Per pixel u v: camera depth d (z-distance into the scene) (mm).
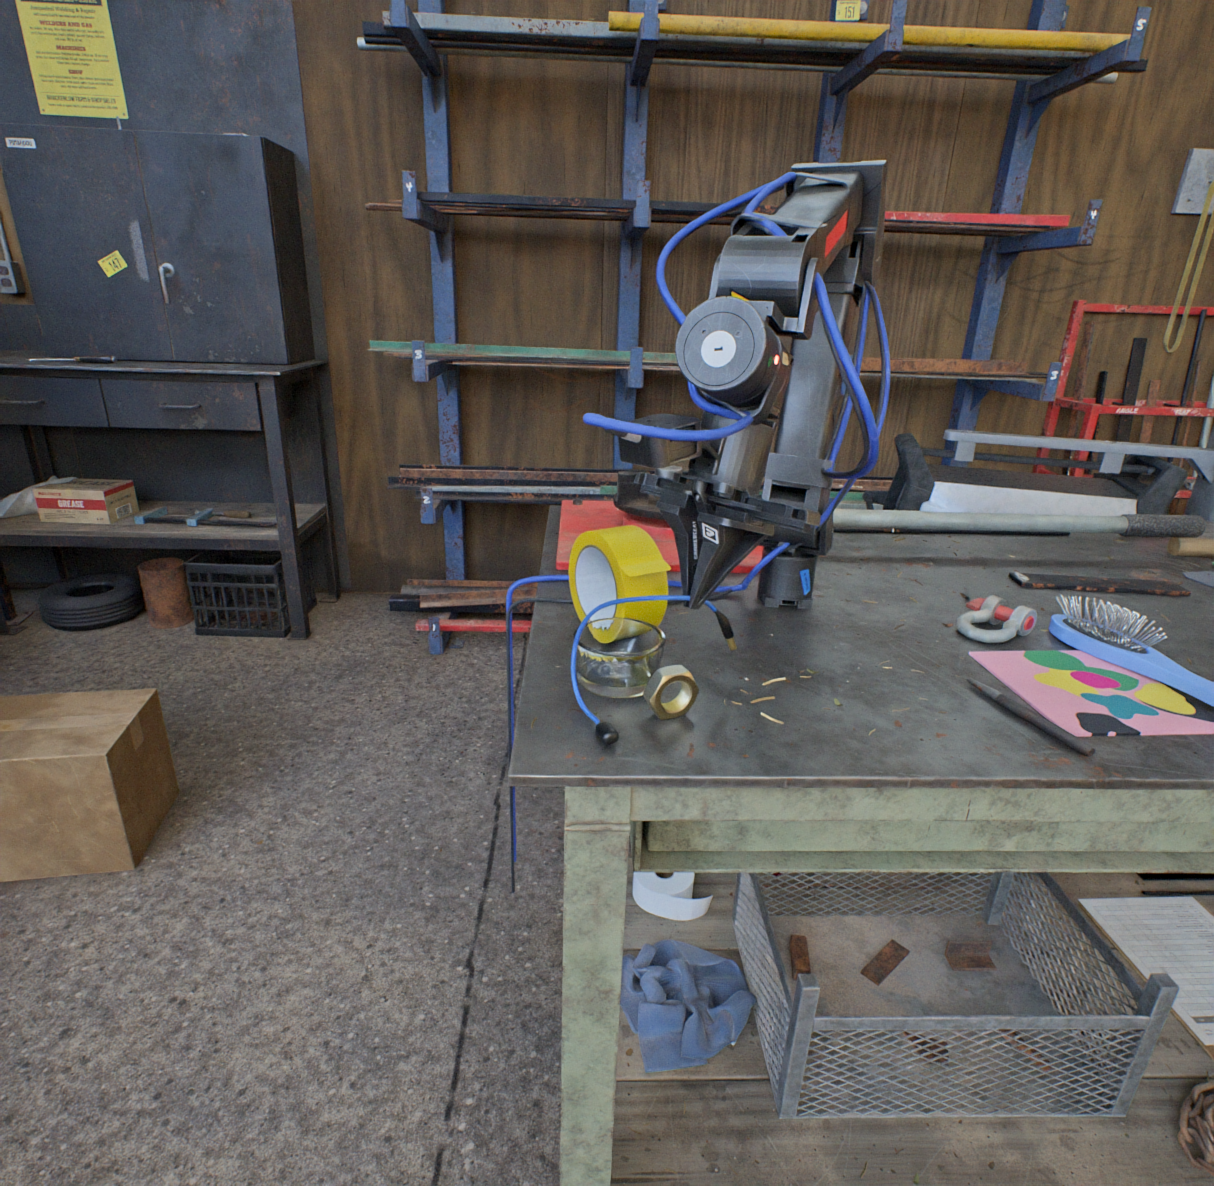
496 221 2660
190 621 2857
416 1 2417
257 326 2503
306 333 2714
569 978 632
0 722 1628
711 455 549
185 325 2494
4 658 2541
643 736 584
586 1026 654
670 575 926
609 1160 723
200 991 1366
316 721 2233
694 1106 977
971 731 605
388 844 1746
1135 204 2700
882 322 728
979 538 1121
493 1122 1165
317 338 2785
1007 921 1291
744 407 548
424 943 1483
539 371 2856
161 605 2766
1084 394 2947
